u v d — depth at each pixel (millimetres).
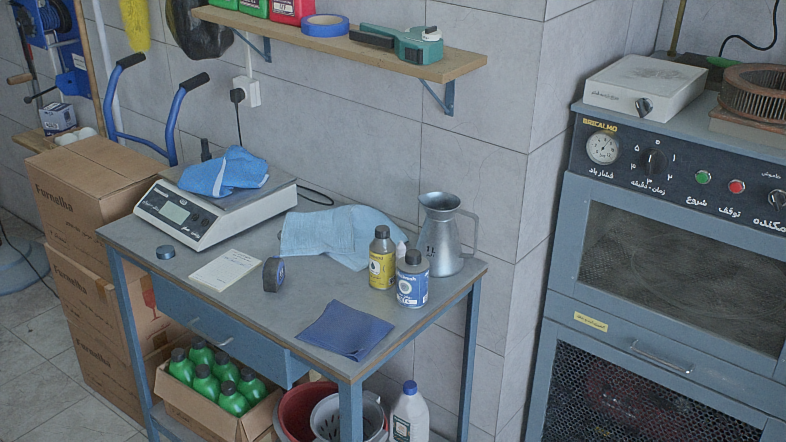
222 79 2139
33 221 3494
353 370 1426
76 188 1991
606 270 1933
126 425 2422
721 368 1660
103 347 2332
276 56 1954
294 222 1907
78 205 2028
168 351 2327
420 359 2085
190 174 1884
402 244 1673
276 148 2111
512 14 1464
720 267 1874
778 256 1477
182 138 2400
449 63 1484
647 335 1748
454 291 1663
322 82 1883
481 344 1903
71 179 2026
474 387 1988
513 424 2113
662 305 1802
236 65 2076
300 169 2081
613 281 2055
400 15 1640
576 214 1736
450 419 2109
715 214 1527
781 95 1401
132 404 2383
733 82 1463
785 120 1423
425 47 1450
